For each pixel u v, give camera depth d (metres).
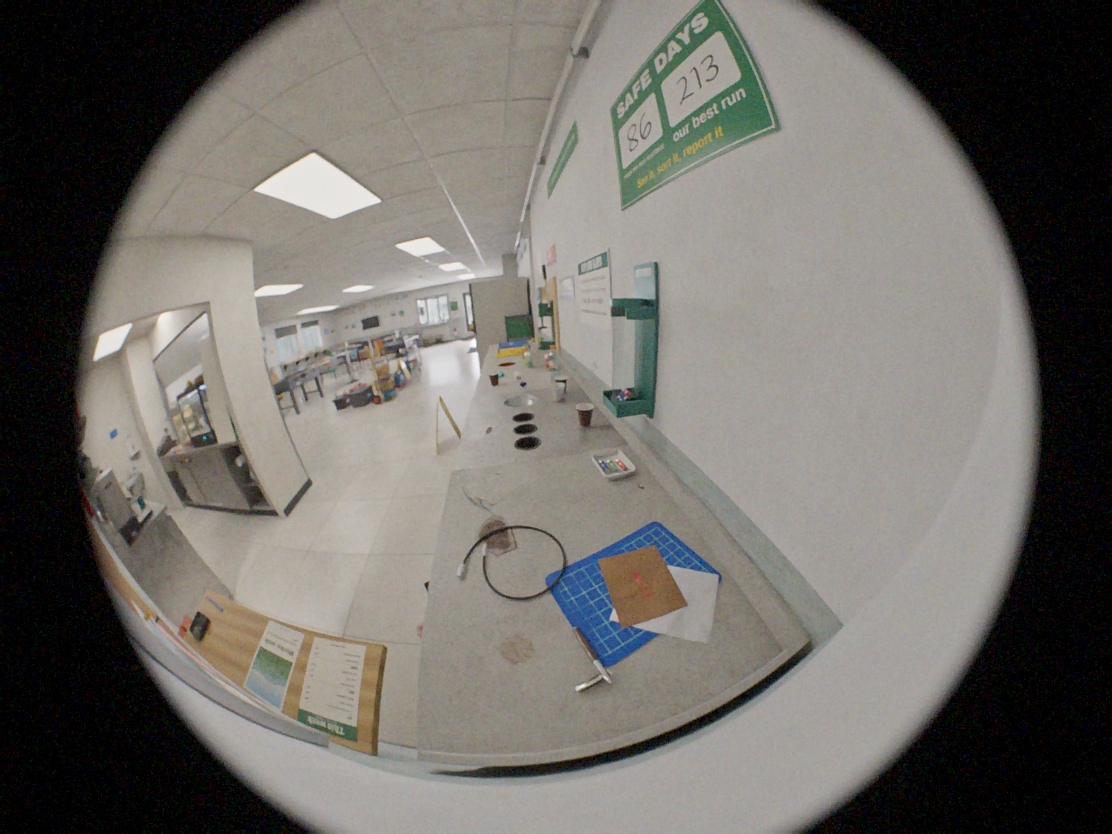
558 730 0.207
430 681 0.266
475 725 0.207
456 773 0.123
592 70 0.475
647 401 0.733
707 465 0.527
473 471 0.831
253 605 0.762
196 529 1.021
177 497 1.062
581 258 1.174
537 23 0.274
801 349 0.269
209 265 0.675
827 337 0.222
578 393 1.418
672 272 0.538
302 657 0.232
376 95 0.477
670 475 0.655
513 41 0.372
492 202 2.491
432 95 0.633
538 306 1.974
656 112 0.350
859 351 0.178
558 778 0.106
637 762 0.109
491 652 0.331
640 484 0.723
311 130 0.468
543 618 0.395
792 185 0.186
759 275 0.310
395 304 10.432
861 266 0.143
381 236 2.719
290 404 5.301
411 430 3.330
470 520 0.633
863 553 0.162
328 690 0.195
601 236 0.887
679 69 0.210
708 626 0.331
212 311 0.840
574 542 0.560
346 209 1.569
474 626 0.376
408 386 5.353
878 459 0.161
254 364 1.441
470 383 5.097
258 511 1.574
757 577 0.343
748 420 0.397
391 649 0.897
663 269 0.569
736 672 0.237
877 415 0.163
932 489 0.081
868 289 0.145
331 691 0.197
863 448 0.184
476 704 0.241
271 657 0.189
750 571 0.361
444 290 10.712
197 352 1.128
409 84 0.494
